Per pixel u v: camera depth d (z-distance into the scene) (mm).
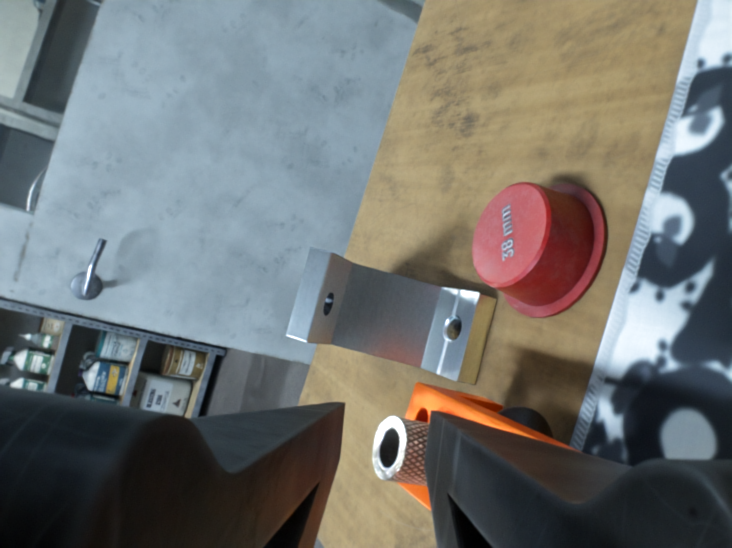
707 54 153
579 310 172
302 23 1276
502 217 183
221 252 1321
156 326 1296
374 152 1425
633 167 168
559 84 206
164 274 1278
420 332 219
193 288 1313
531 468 55
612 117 180
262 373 2919
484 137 238
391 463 146
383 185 306
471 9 275
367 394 263
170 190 1241
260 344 1416
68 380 3535
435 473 88
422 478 140
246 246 1343
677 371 138
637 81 174
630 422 146
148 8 1136
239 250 1338
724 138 143
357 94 1371
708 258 139
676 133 156
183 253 1285
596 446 153
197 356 3512
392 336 218
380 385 256
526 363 185
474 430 77
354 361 282
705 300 137
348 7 1311
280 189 1346
